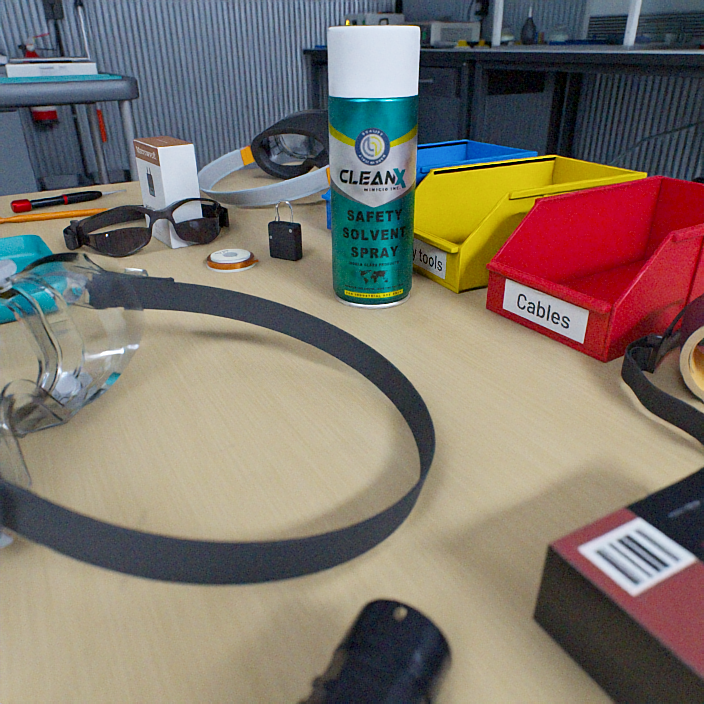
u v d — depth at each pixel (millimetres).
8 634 209
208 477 283
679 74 1682
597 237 492
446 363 380
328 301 473
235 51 3313
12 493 187
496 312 447
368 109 393
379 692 157
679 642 161
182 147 566
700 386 333
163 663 199
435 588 225
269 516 260
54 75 1246
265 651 202
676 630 164
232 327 432
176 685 192
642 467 286
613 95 2573
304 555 203
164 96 3227
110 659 200
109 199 790
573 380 359
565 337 398
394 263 444
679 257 377
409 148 414
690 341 323
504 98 3112
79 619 214
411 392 319
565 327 396
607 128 2634
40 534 190
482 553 240
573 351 393
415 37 387
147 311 459
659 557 187
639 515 203
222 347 404
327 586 226
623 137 2576
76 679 194
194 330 428
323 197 630
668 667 161
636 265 526
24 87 1029
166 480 282
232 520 258
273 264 552
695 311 343
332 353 367
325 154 829
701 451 297
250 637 207
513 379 361
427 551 241
